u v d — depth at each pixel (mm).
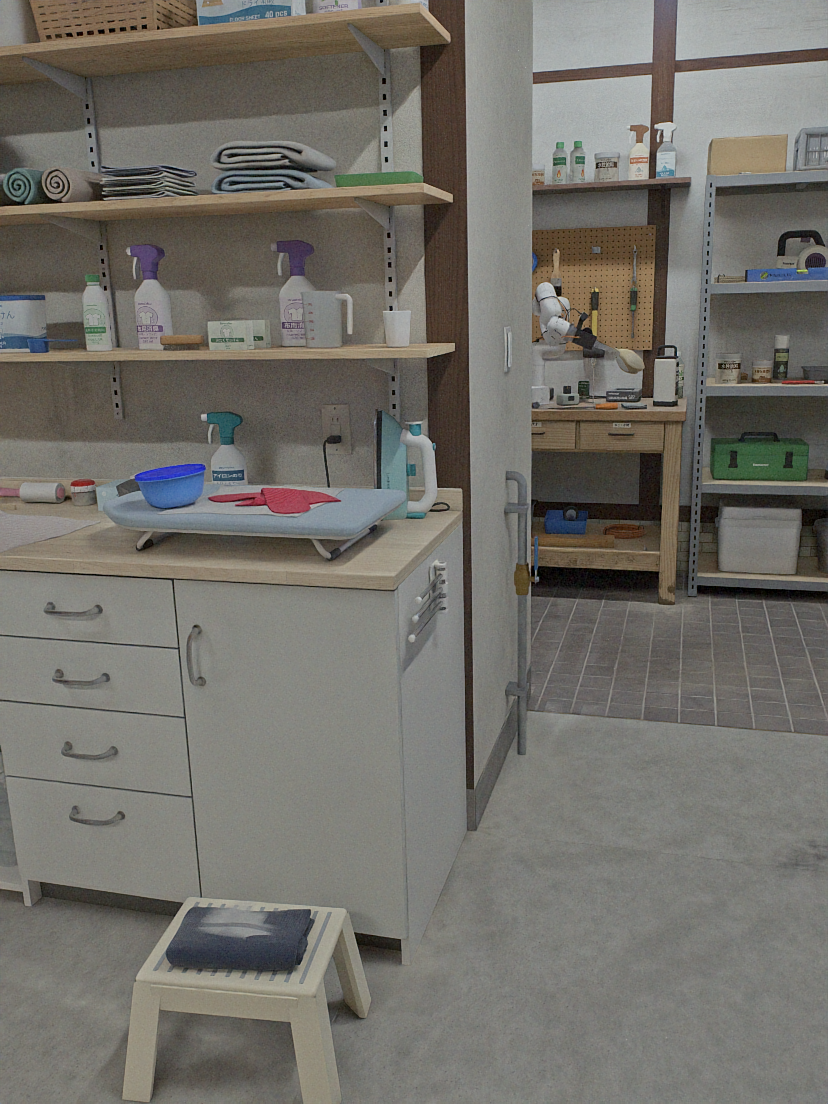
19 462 2635
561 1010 1902
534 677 3565
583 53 4424
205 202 2054
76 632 2032
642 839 2491
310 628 1887
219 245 2341
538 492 4971
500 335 2605
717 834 2505
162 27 2054
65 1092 1734
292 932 1722
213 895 2105
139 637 1994
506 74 2537
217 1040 1847
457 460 2313
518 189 2776
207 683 1978
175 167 2159
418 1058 1791
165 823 2093
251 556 1962
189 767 2045
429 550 2049
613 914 2193
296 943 1689
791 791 2710
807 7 4158
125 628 1998
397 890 1981
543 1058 1784
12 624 2069
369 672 1877
